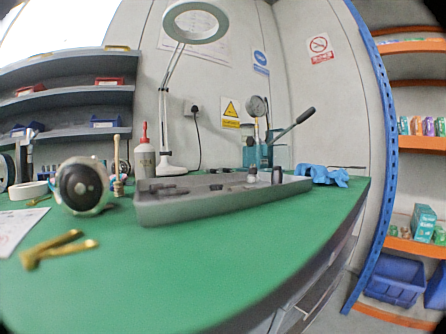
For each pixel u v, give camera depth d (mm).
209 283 66
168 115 704
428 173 336
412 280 264
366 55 555
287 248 93
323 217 137
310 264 86
